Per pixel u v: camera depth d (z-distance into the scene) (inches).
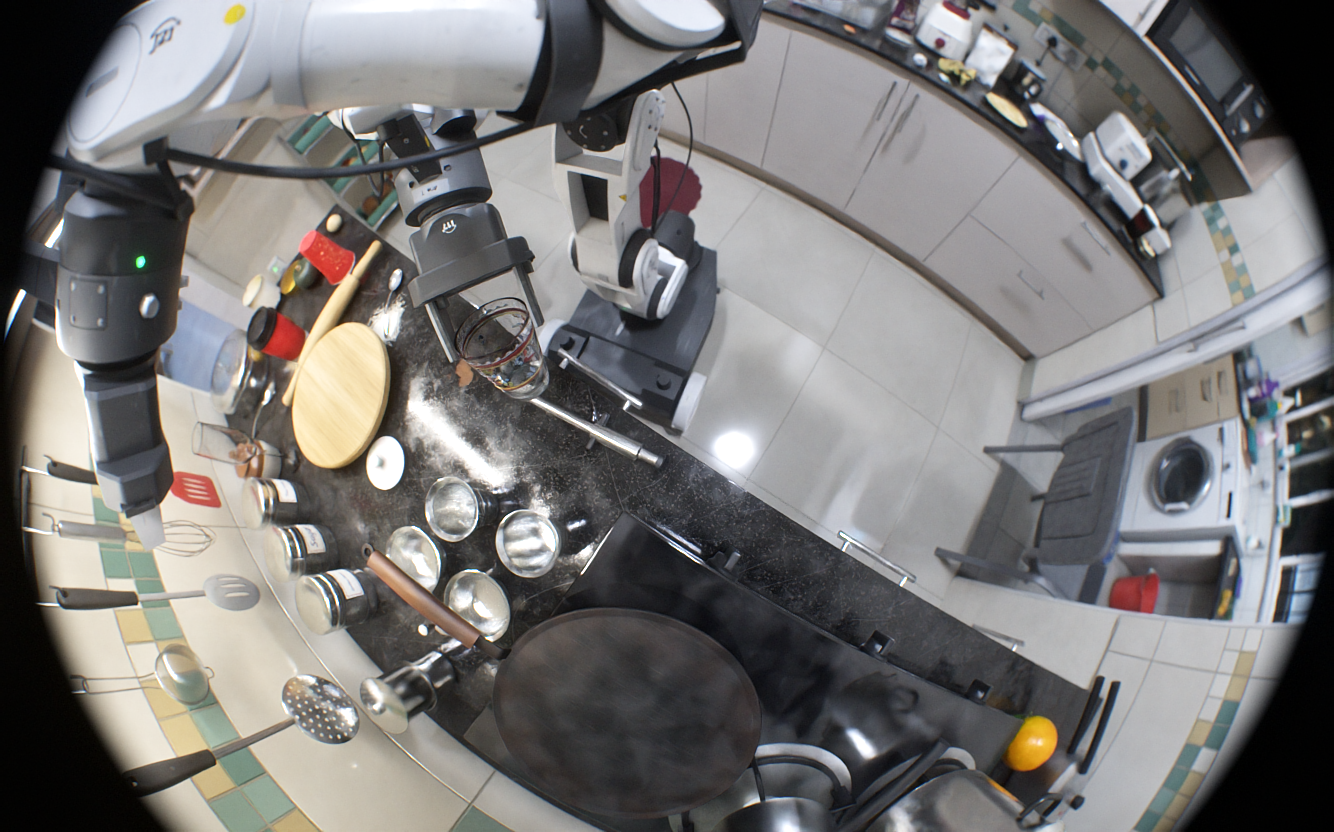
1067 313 39.95
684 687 11.76
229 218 32.69
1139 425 51.03
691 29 4.90
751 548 17.86
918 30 30.19
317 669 11.85
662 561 14.78
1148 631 11.98
